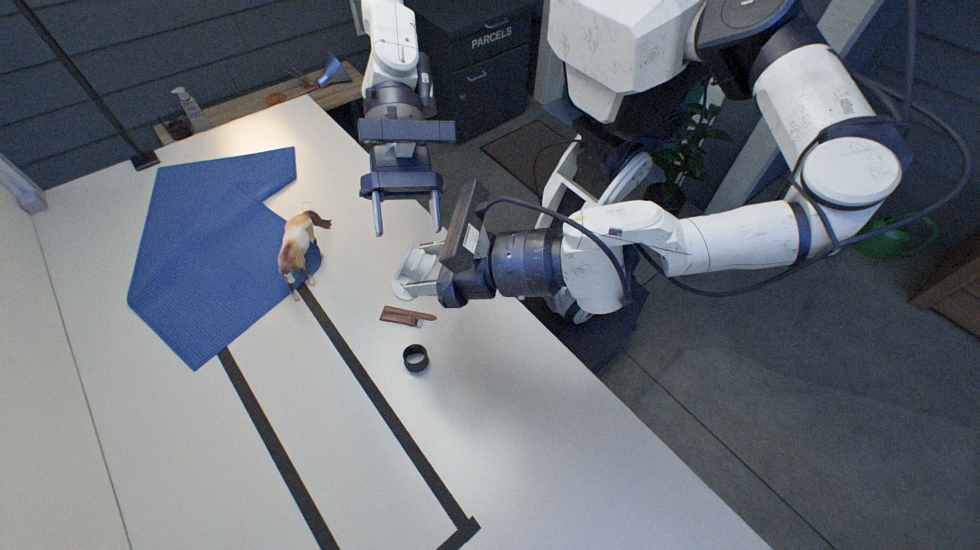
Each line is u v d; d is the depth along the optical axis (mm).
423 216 1065
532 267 511
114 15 1510
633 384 1630
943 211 1984
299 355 839
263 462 724
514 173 2312
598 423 774
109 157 1770
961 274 1677
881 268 1989
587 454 743
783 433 1534
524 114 2641
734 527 683
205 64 1781
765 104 541
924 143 1921
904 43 1810
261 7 1777
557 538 668
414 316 894
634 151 945
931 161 1929
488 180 2282
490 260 552
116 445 734
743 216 460
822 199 425
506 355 849
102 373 809
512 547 660
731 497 1408
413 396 796
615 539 669
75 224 1024
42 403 666
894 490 1431
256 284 932
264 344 851
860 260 2014
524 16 2153
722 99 1804
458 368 831
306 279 942
